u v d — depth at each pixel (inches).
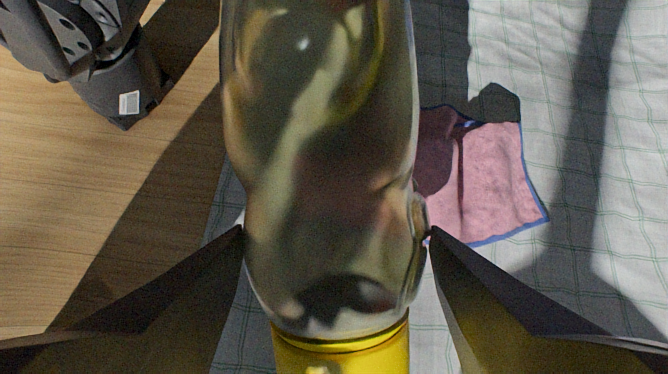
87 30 7.09
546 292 10.15
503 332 3.16
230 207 10.27
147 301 3.19
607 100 13.12
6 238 9.44
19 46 7.82
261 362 8.86
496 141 10.75
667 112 13.10
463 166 10.78
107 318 2.94
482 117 12.24
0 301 8.90
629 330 9.95
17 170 10.16
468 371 3.85
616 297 10.28
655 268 10.73
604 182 11.74
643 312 10.19
